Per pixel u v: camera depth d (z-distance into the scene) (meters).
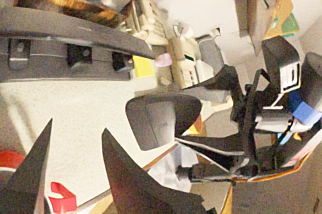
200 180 0.479
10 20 0.084
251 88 0.146
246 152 0.105
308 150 0.166
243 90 2.698
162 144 0.162
